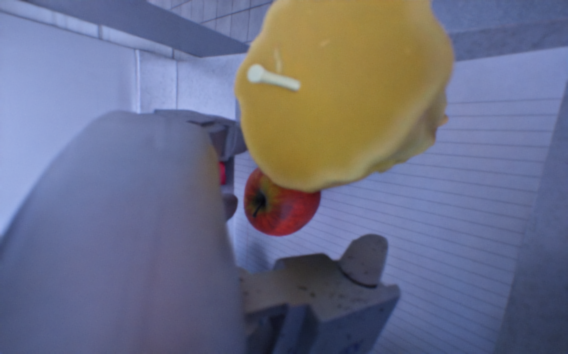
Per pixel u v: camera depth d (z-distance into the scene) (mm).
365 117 59
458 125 146
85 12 297
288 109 75
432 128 123
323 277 68
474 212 145
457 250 153
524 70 125
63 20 286
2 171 279
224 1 1651
